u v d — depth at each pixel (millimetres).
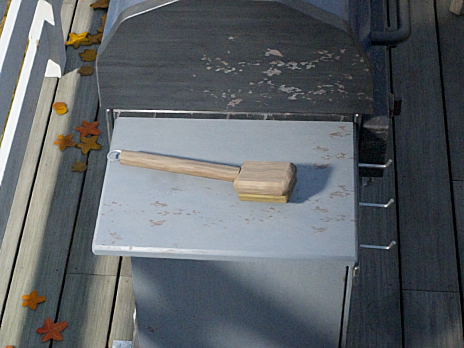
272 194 2038
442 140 3380
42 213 3384
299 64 2123
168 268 2601
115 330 3063
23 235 3334
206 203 2099
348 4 2125
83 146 3548
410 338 2930
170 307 2698
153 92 2229
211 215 2078
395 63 3629
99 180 3445
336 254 1982
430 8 3787
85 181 3449
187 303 2677
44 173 3495
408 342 2923
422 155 3351
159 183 2148
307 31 2068
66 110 3668
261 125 2218
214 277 2597
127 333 3052
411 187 3273
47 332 3084
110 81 2228
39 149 3568
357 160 2158
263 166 2068
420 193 3254
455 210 3196
